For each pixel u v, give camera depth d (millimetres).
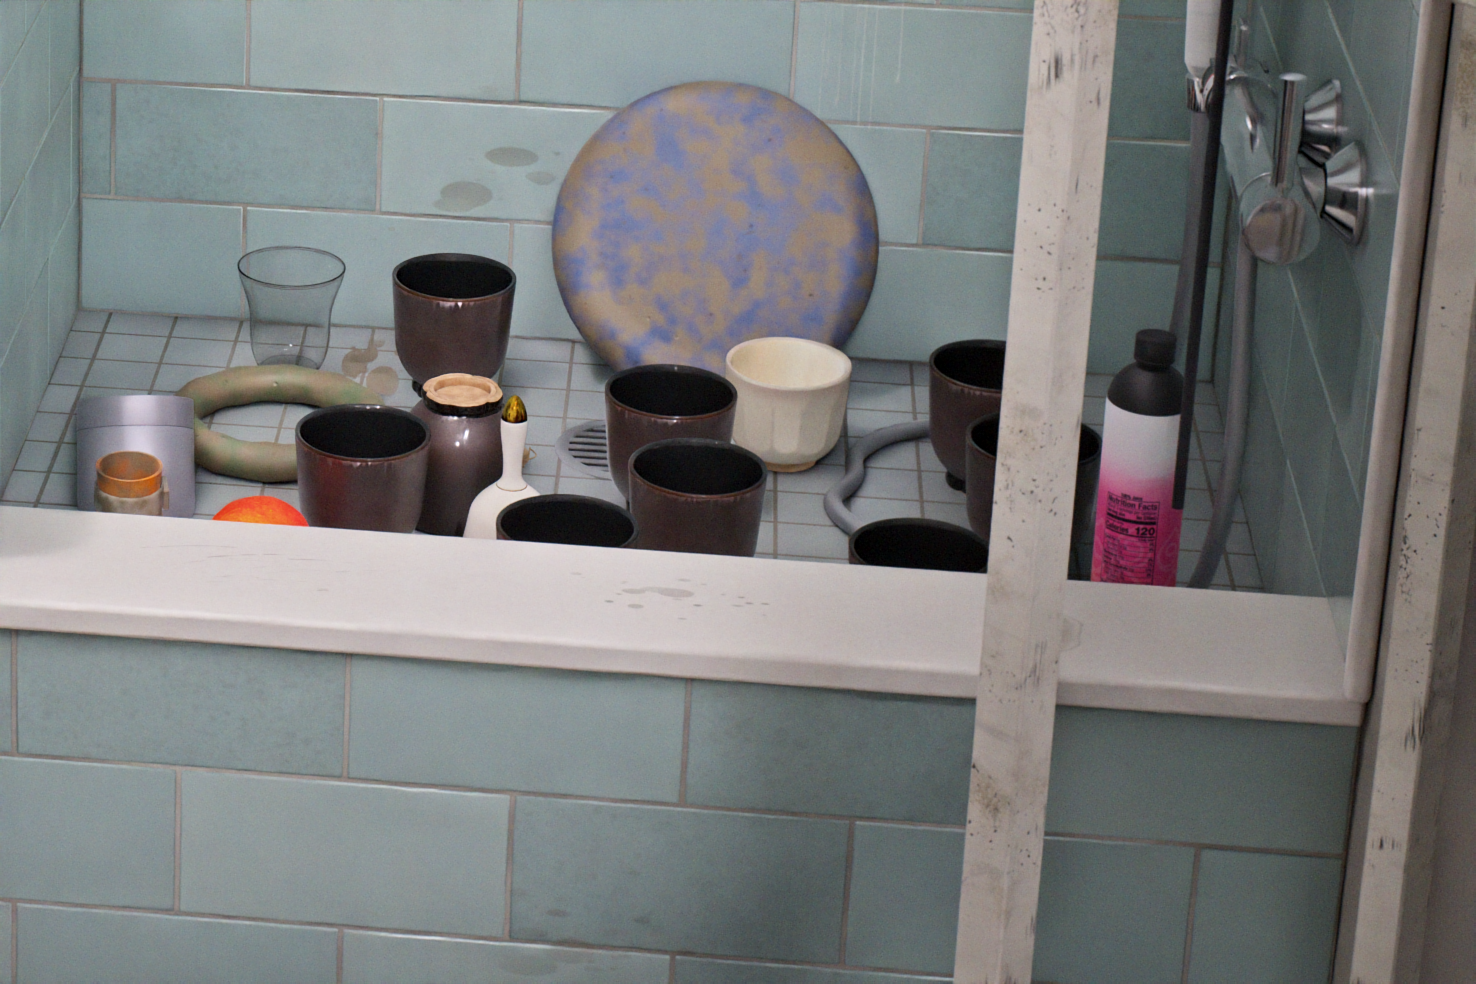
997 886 1991
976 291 3072
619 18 3040
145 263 3147
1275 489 2725
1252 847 2428
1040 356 1904
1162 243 3043
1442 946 2321
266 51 3082
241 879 2516
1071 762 2424
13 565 2506
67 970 2551
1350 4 2526
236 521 2668
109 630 2460
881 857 2458
